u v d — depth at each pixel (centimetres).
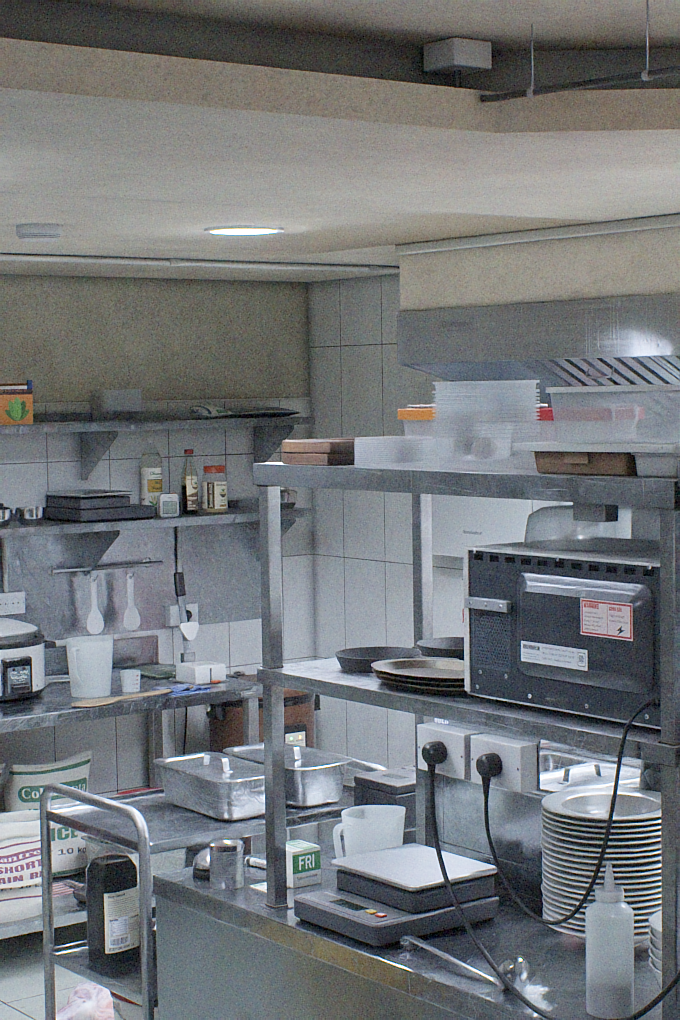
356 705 712.0
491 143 314.4
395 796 404.0
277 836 359.0
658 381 535.3
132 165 337.1
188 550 694.1
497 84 313.0
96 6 270.5
